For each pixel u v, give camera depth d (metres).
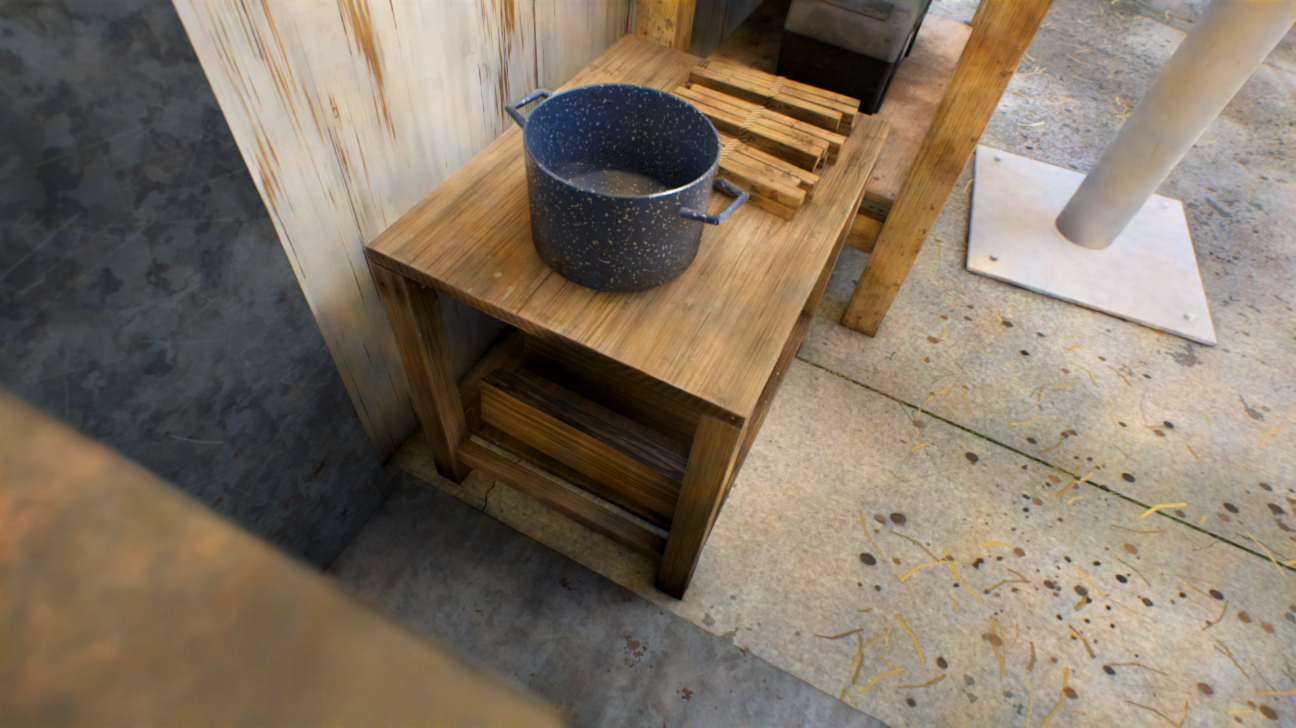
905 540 1.006
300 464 0.708
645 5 1.007
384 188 0.742
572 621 0.878
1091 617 0.960
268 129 0.578
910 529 1.018
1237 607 0.994
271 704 0.131
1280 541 1.074
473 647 0.846
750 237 0.712
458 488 0.984
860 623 0.921
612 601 0.900
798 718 0.833
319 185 0.655
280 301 0.590
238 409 0.597
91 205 0.417
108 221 0.430
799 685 0.858
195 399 0.550
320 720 0.131
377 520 0.936
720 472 0.643
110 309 0.455
